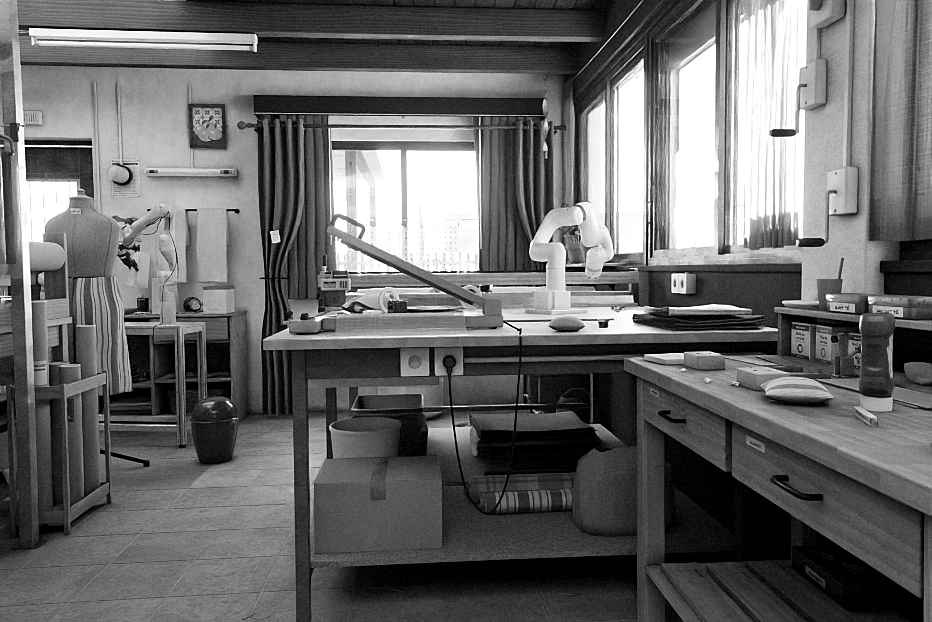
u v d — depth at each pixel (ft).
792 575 6.118
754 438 4.300
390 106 17.243
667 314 7.513
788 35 7.182
